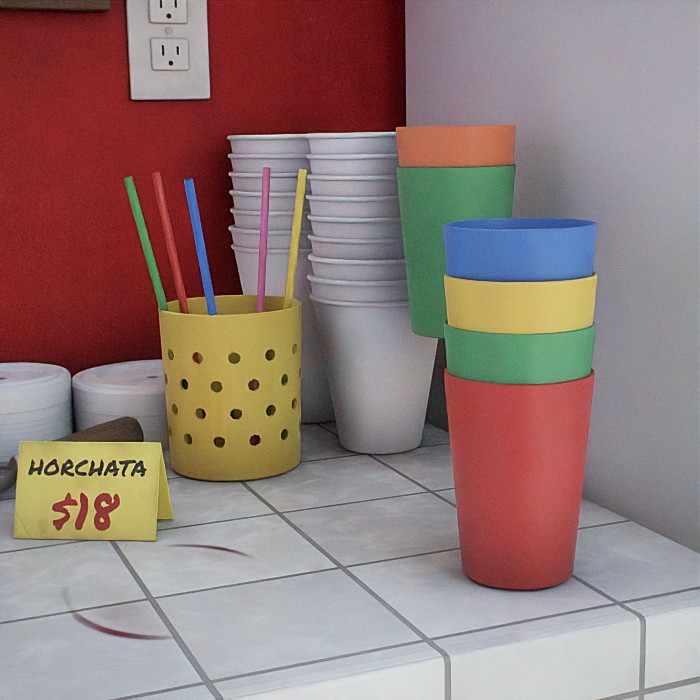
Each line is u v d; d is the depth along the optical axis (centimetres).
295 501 81.5
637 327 79.0
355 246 88.5
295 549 72.2
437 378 107.1
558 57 84.9
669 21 73.4
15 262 102.7
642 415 79.3
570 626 60.3
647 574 67.1
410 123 107.7
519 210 91.6
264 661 57.0
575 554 70.5
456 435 64.9
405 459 91.4
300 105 110.1
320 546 72.6
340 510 79.4
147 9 103.1
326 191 89.0
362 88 112.2
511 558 64.4
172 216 107.3
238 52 107.2
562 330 61.7
